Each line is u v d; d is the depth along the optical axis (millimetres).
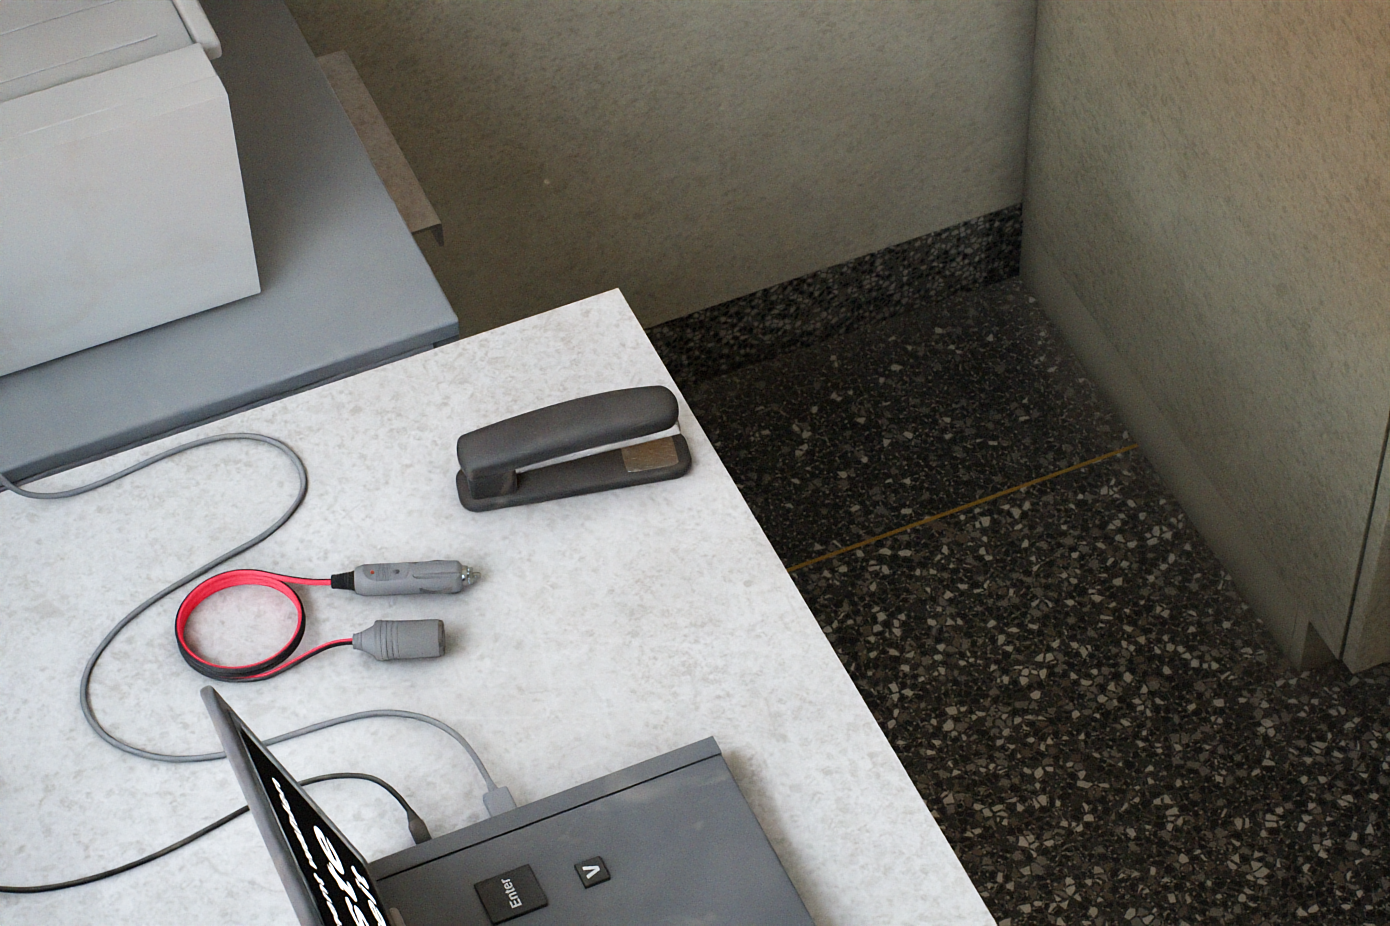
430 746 2037
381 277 2326
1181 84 2803
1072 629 3016
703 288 3121
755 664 2072
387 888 1943
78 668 2081
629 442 2146
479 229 2943
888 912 1954
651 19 2848
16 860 1990
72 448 2233
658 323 3130
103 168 2173
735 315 3166
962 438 3164
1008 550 3076
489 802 1989
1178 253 2920
